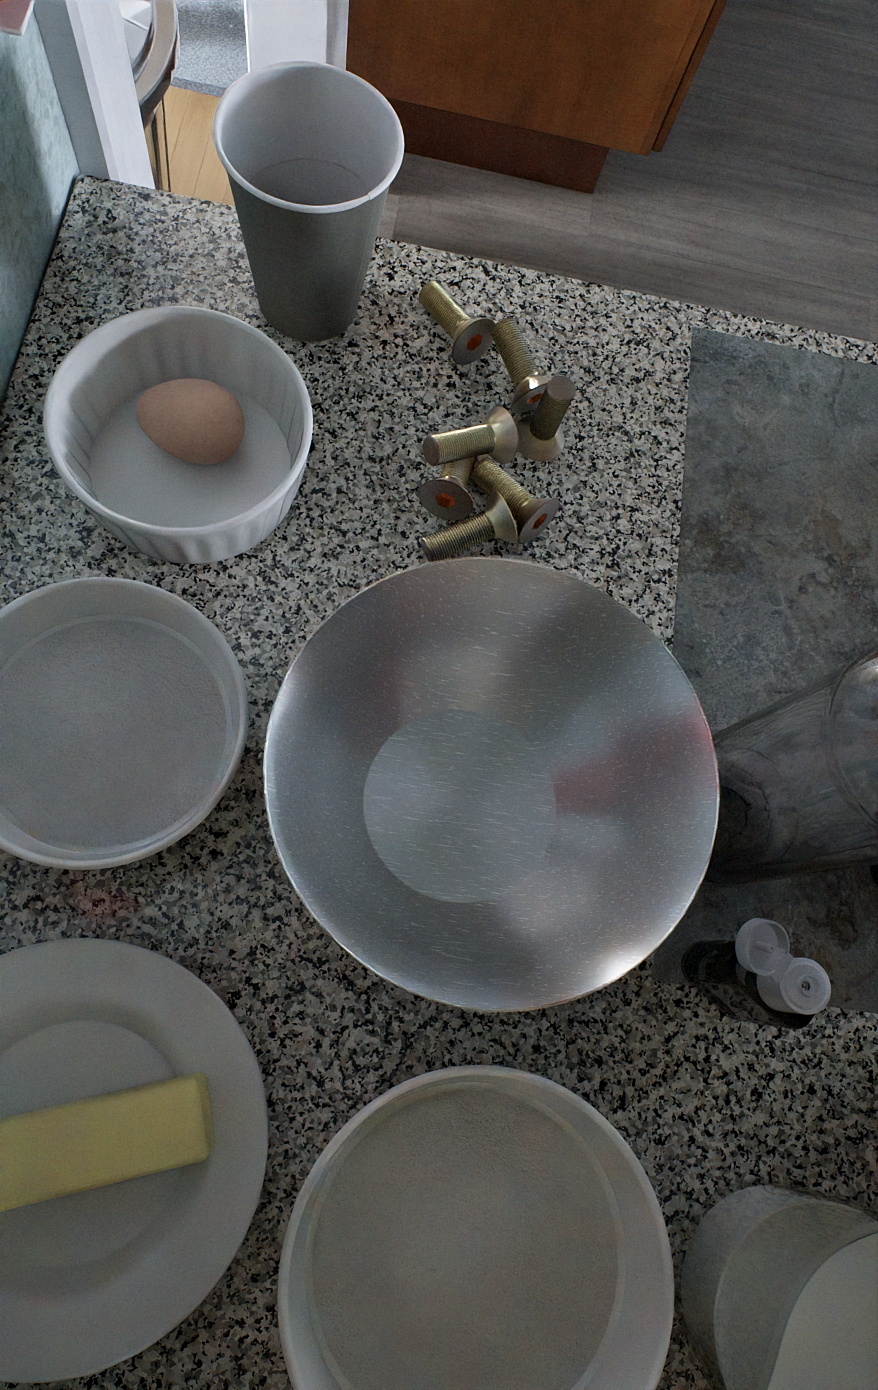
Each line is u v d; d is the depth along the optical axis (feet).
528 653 1.408
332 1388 1.055
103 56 1.618
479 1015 1.358
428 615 1.325
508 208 5.625
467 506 1.537
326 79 1.394
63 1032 1.265
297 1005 1.330
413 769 1.443
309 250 1.399
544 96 5.161
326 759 1.350
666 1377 1.252
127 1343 1.135
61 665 1.292
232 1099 1.234
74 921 1.324
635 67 4.927
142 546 1.429
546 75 5.041
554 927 1.312
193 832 1.382
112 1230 1.205
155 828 1.249
